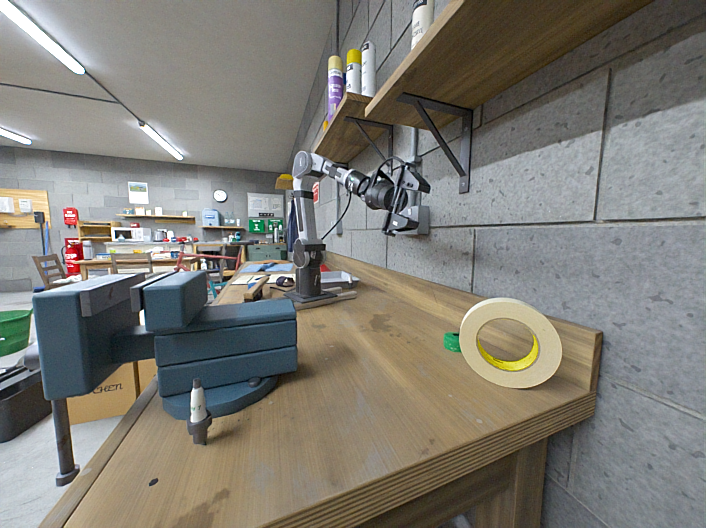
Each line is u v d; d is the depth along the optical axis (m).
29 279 4.401
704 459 0.275
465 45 0.372
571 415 0.337
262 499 0.205
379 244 1.054
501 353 0.462
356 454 0.247
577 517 0.392
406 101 0.521
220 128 3.370
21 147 4.215
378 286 1.004
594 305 0.365
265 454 0.246
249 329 0.329
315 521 0.204
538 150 0.432
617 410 0.343
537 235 0.439
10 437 1.267
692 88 0.276
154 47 1.902
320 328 0.575
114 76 2.263
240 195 5.528
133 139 3.803
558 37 0.355
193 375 0.310
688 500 0.287
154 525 0.186
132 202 4.827
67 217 4.475
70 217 4.490
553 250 0.415
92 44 1.878
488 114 0.527
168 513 0.194
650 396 0.318
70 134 3.630
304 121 2.882
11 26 1.719
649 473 0.316
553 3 0.303
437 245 0.696
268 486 0.215
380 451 0.251
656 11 0.299
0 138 3.815
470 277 0.586
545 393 0.346
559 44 0.368
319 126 2.115
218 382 0.321
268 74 2.213
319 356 0.444
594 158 0.359
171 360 0.299
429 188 0.421
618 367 0.342
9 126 3.372
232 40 1.825
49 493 1.017
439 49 0.380
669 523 0.301
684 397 0.288
